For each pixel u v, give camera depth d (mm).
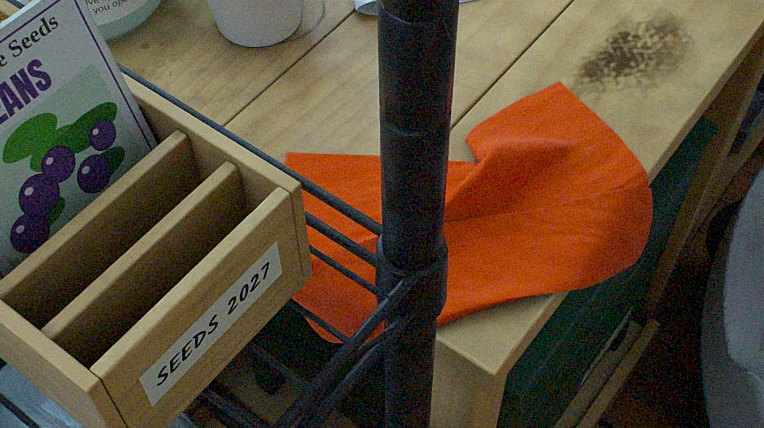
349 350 373
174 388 342
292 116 667
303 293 610
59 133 344
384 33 294
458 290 577
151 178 357
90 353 334
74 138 350
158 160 356
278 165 429
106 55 350
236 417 357
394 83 309
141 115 371
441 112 321
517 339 561
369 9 728
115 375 304
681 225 1188
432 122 322
